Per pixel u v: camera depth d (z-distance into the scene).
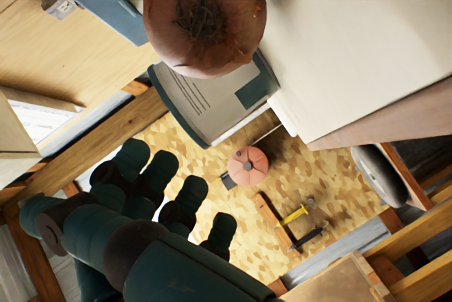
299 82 0.366
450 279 1.535
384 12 0.118
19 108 1.341
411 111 0.149
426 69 0.116
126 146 0.185
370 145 1.997
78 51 1.267
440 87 0.117
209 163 2.462
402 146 2.352
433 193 1.899
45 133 1.651
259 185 2.418
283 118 1.242
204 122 0.529
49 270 2.648
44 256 2.665
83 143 2.452
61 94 1.455
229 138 2.443
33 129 1.550
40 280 2.655
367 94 0.188
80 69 1.377
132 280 0.111
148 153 0.188
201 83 0.512
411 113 0.150
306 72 0.300
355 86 0.199
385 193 1.970
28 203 0.155
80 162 2.456
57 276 2.681
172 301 0.103
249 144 2.425
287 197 2.395
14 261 2.657
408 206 2.353
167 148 2.500
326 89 0.271
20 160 0.839
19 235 2.675
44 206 0.147
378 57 0.145
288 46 0.301
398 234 2.134
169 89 0.517
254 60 0.509
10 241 2.700
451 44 0.096
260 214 2.419
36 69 1.214
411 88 0.135
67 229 0.133
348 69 0.191
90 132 2.445
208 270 0.107
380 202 2.314
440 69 0.109
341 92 0.235
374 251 2.125
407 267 2.355
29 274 2.667
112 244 0.119
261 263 2.421
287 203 2.395
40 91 1.345
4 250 2.615
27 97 1.261
